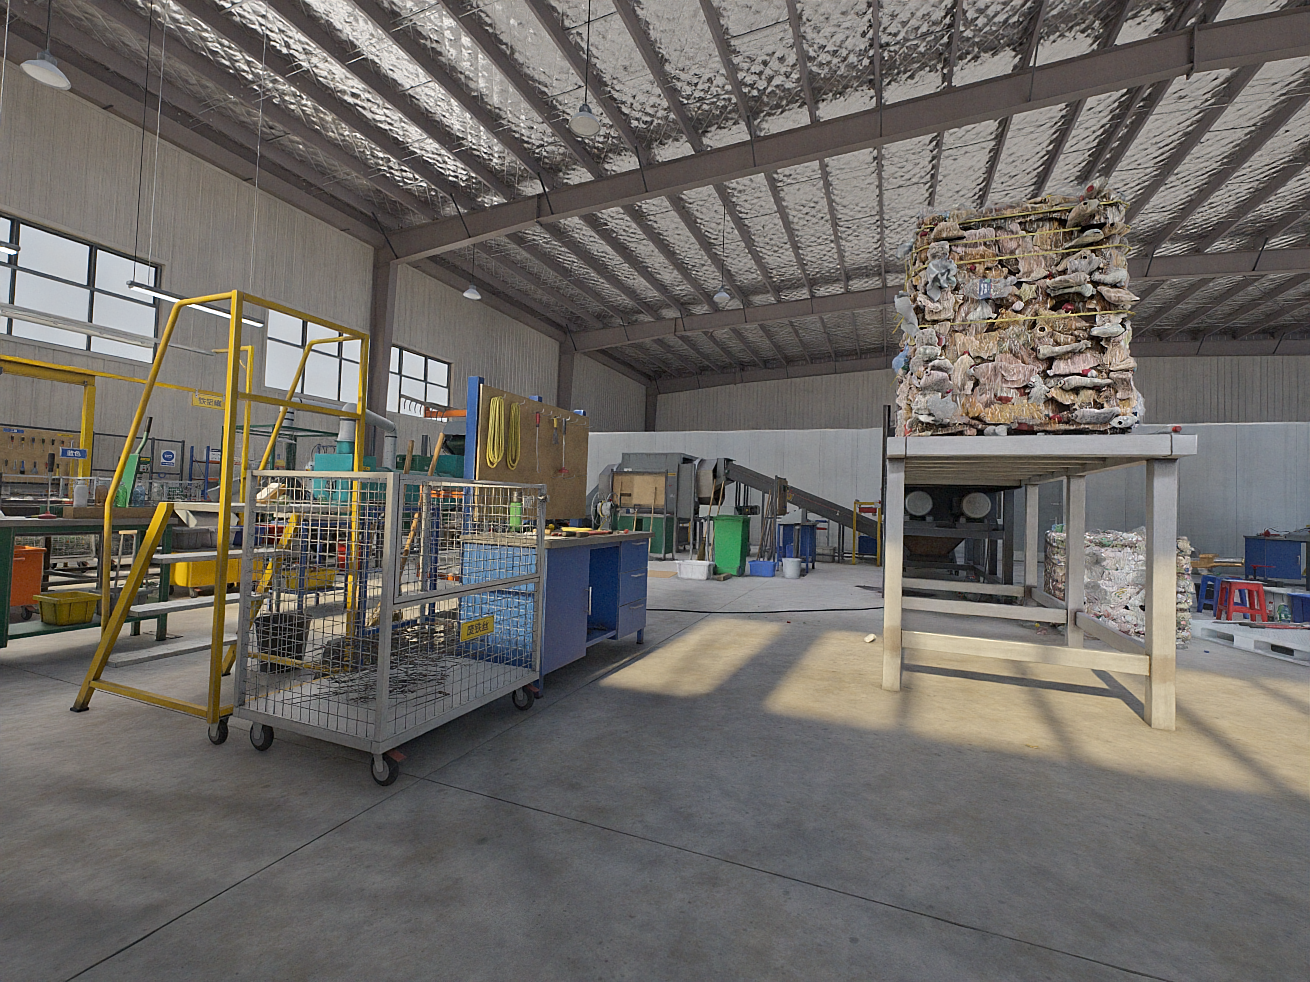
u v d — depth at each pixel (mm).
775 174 13585
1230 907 1602
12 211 9247
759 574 8842
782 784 2223
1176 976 1352
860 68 10348
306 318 2676
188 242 11572
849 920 1499
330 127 11762
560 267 18494
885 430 8219
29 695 2877
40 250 9713
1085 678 3841
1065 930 1490
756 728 2776
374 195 14254
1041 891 1642
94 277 10312
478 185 13862
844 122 11271
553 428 4172
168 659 3556
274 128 11766
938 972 1340
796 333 25157
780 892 1599
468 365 19277
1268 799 2239
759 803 2075
